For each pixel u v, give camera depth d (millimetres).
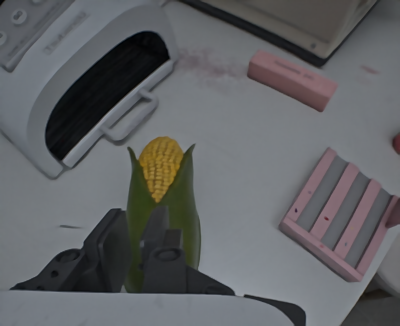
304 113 230
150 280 73
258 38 253
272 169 225
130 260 134
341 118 223
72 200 249
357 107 223
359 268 181
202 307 51
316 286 204
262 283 212
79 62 173
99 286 95
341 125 222
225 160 233
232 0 234
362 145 216
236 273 216
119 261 115
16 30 171
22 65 170
